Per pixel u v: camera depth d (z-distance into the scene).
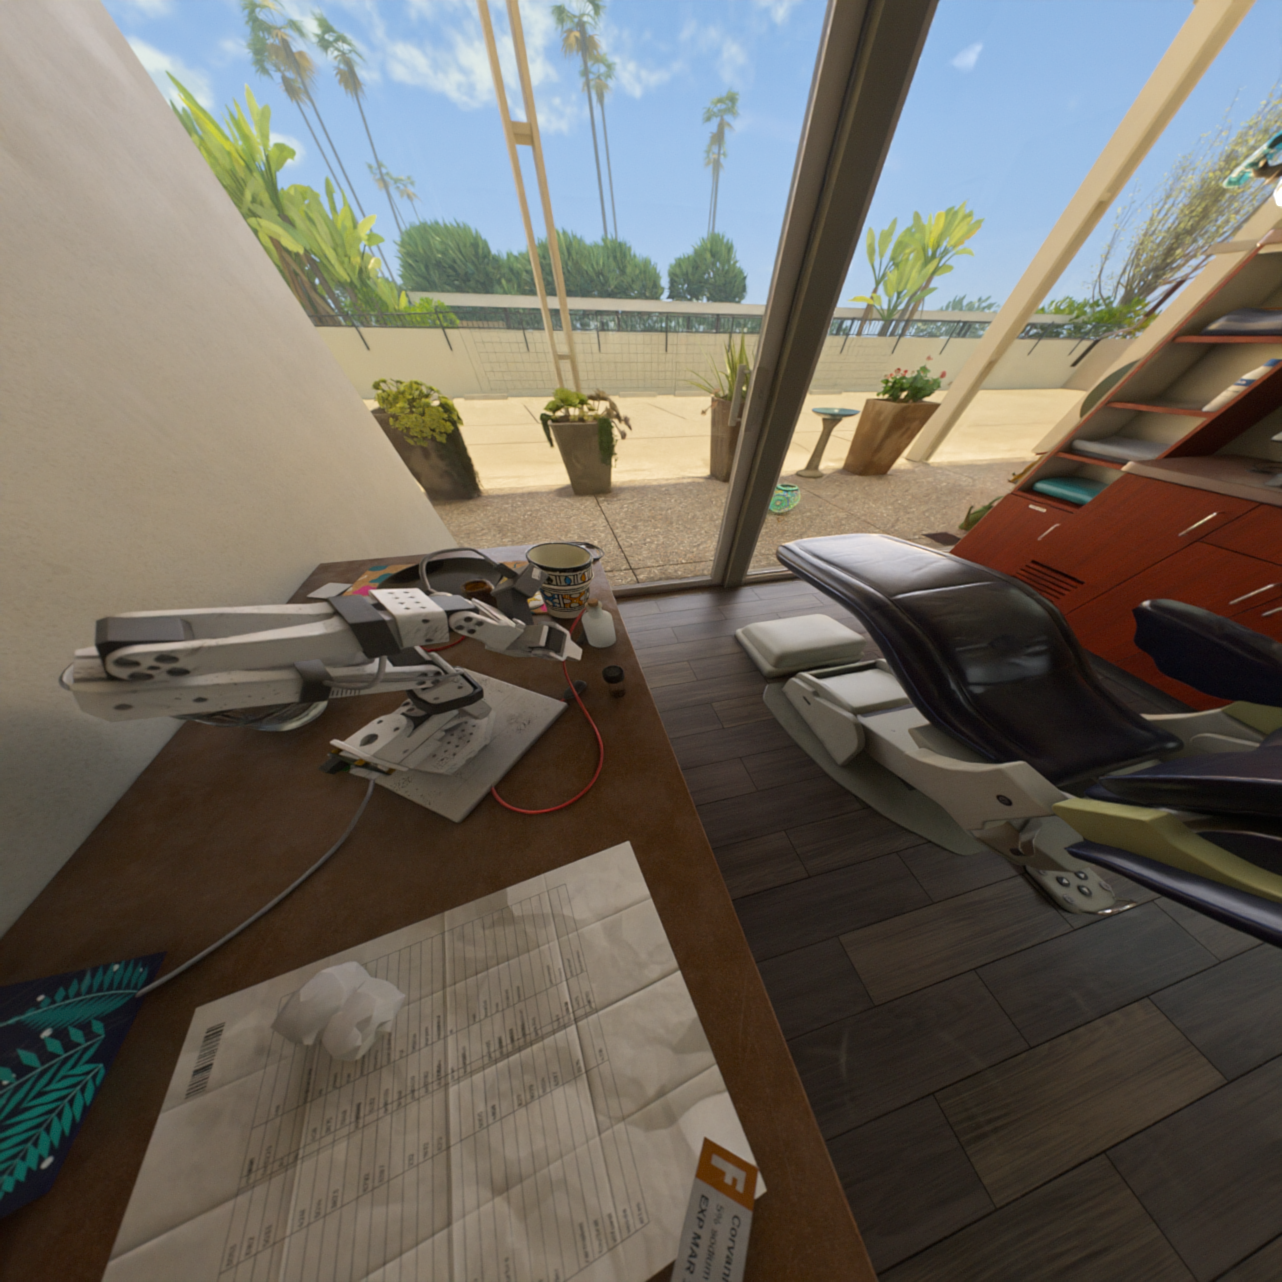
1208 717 0.664
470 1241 0.156
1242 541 1.064
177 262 0.501
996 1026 0.720
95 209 0.413
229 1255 0.153
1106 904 0.857
